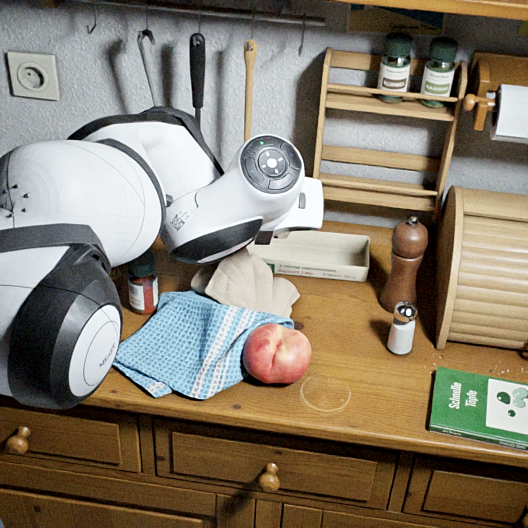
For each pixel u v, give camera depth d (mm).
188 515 1427
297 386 1245
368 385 1252
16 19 1399
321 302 1383
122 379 1242
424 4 1077
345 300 1389
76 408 1280
